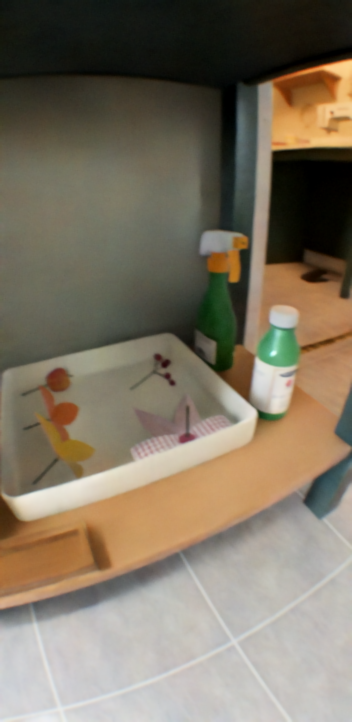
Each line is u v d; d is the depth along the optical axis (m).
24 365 0.441
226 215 0.476
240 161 0.418
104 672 0.239
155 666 0.250
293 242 1.930
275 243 1.866
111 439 0.368
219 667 0.247
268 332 0.363
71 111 0.342
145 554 0.242
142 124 0.394
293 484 0.308
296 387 0.464
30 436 0.367
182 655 0.263
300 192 1.768
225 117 0.400
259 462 0.337
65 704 0.195
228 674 0.239
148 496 0.299
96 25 0.183
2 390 0.384
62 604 0.313
